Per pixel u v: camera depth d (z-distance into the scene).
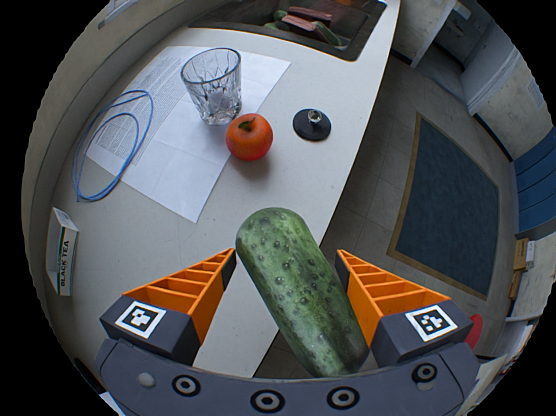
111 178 0.253
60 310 0.143
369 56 0.391
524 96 0.741
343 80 0.350
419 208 1.309
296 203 0.277
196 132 0.287
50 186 0.199
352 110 0.330
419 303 0.083
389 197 1.305
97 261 0.215
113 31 0.176
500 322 1.114
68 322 0.145
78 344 0.134
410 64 1.793
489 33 0.870
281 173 0.285
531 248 1.037
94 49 0.158
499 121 1.477
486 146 1.693
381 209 1.276
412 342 0.051
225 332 0.223
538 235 0.975
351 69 0.364
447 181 1.412
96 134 0.268
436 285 1.180
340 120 0.320
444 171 1.434
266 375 0.933
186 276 0.104
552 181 0.600
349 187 1.289
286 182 0.282
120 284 0.215
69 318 0.152
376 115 1.483
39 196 0.149
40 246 0.152
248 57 0.343
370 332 0.074
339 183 0.291
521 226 1.303
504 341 1.020
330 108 0.325
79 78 0.172
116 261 0.223
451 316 0.057
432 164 1.431
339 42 0.563
